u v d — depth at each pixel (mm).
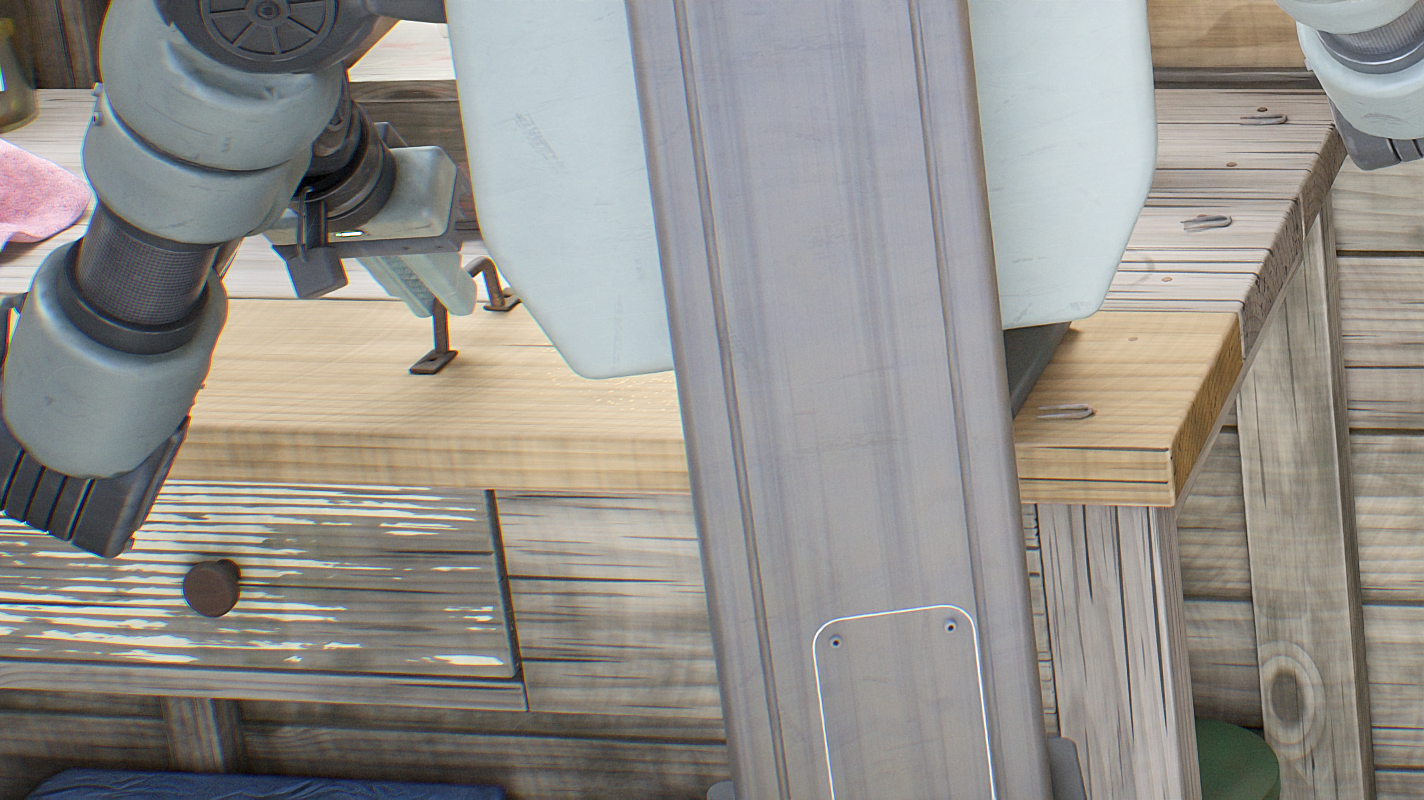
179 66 1711
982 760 1661
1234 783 2741
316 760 3140
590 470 2275
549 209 1666
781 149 1562
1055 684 2297
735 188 1564
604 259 1677
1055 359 2319
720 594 1619
